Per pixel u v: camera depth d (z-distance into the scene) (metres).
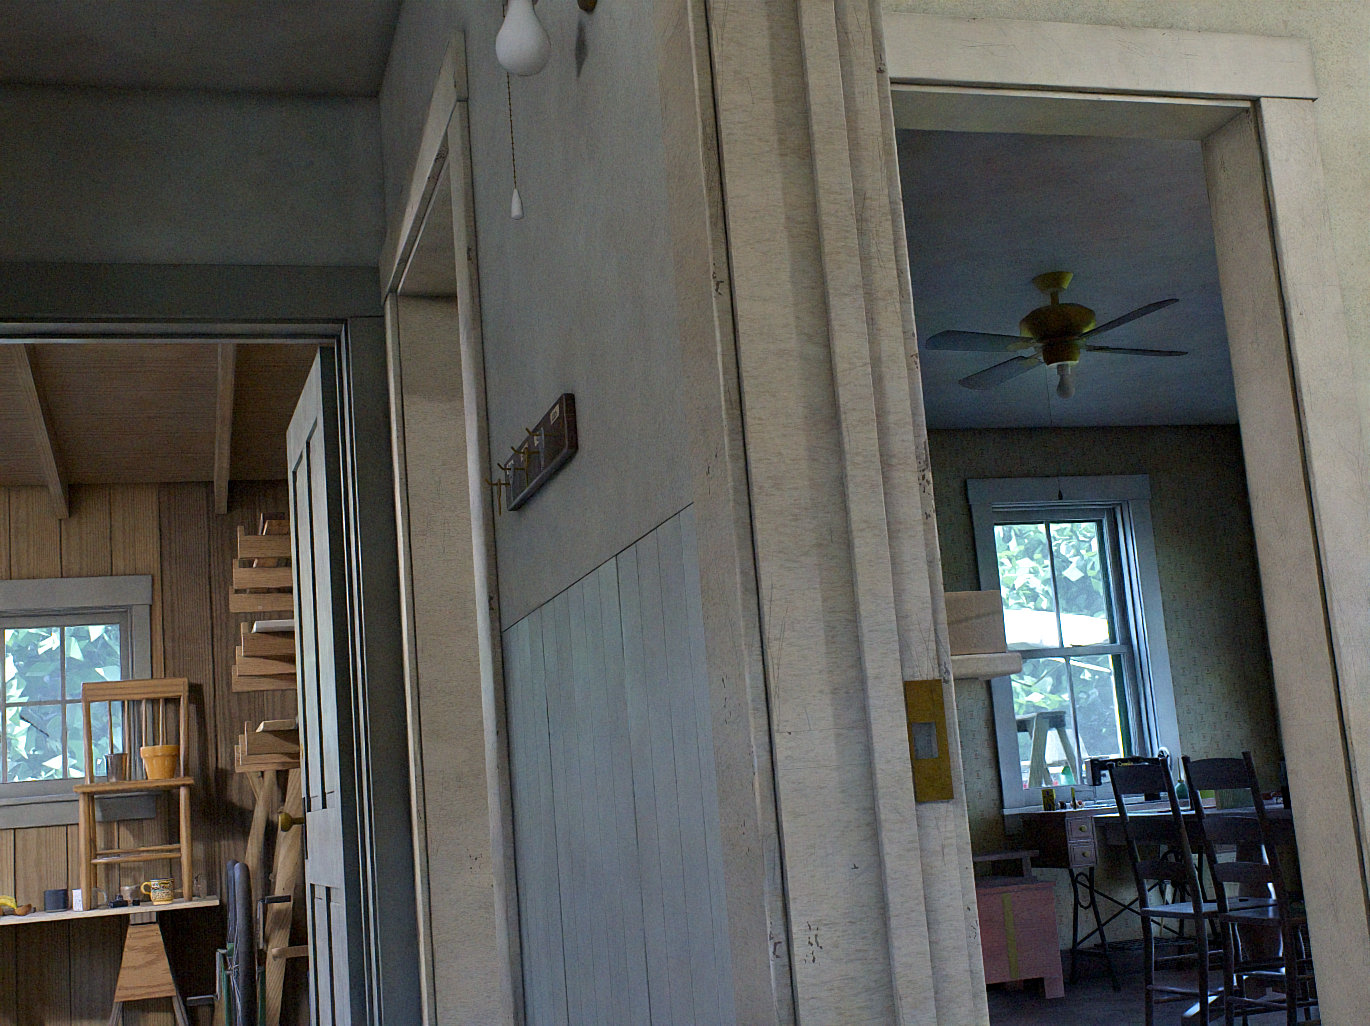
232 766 6.760
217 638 6.833
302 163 3.726
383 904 3.474
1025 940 7.029
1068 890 7.627
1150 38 2.870
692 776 1.596
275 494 7.001
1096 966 7.581
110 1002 6.480
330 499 3.770
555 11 2.052
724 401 1.415
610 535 1.870
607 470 1.874
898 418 1.448
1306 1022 4.938
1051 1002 6.898
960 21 2.769
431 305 3.603
